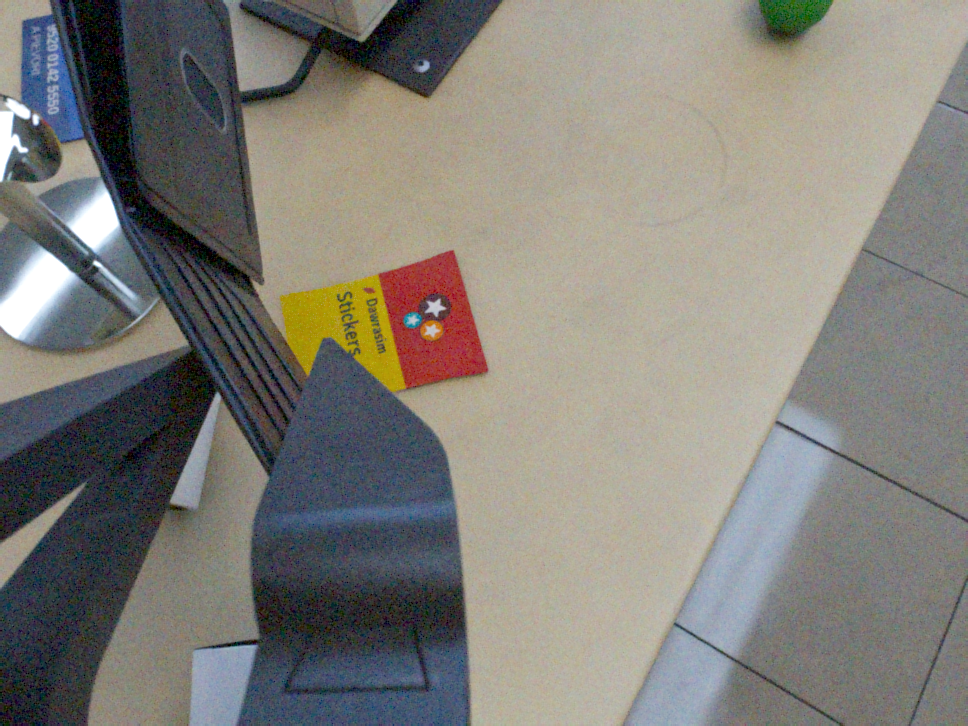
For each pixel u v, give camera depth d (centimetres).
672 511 30.4
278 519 7.4
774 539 101.1
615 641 28.8
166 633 29.9
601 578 29.6
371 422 9.7
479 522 30.7
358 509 7.4
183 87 16.9
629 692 28.2
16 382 34.1
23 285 35.5
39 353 34.6
